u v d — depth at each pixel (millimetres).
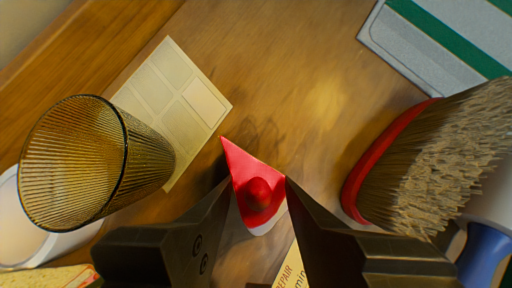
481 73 204
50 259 146
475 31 215
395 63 208
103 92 212
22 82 147
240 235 180
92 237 180
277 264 175
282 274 172
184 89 209
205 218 74
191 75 213
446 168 125
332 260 57
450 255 174
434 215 120
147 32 214
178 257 54
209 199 87
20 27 138
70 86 178
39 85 157
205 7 232
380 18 220
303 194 91
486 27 215
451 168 124
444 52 210
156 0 200
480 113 129
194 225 64
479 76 204
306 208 78
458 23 217
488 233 148
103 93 211
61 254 154
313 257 72
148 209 186
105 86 209
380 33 216
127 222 184
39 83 156
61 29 148
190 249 62
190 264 62
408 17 220
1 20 129
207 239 77
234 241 179
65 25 149
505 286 728
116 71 209
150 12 202
